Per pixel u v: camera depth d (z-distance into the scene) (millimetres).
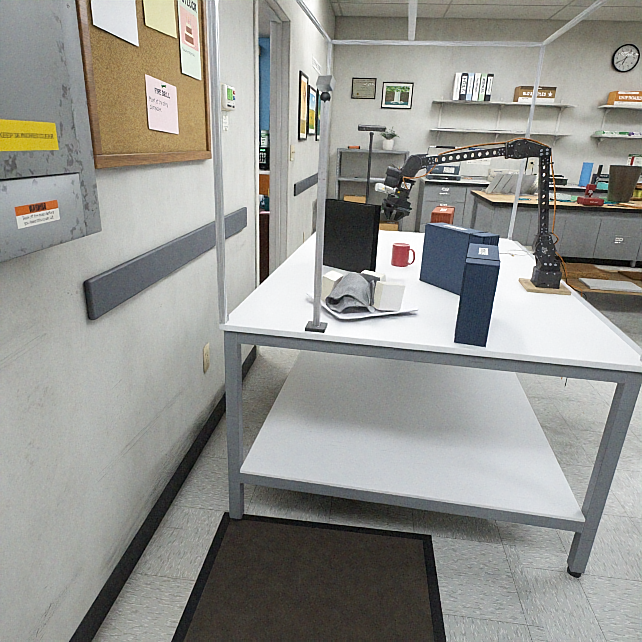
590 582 1552
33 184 815
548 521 1514
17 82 757
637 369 1298
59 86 856
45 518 1076
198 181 1838
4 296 903
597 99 5954
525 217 5816
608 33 5711
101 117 1145
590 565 1616
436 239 1897
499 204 3827
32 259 970
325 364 2453
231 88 2058
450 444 1836
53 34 830
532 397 2699
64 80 868
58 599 1148
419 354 1398
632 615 1447
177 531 1684
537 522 1522
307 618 1388
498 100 6083
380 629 1365
